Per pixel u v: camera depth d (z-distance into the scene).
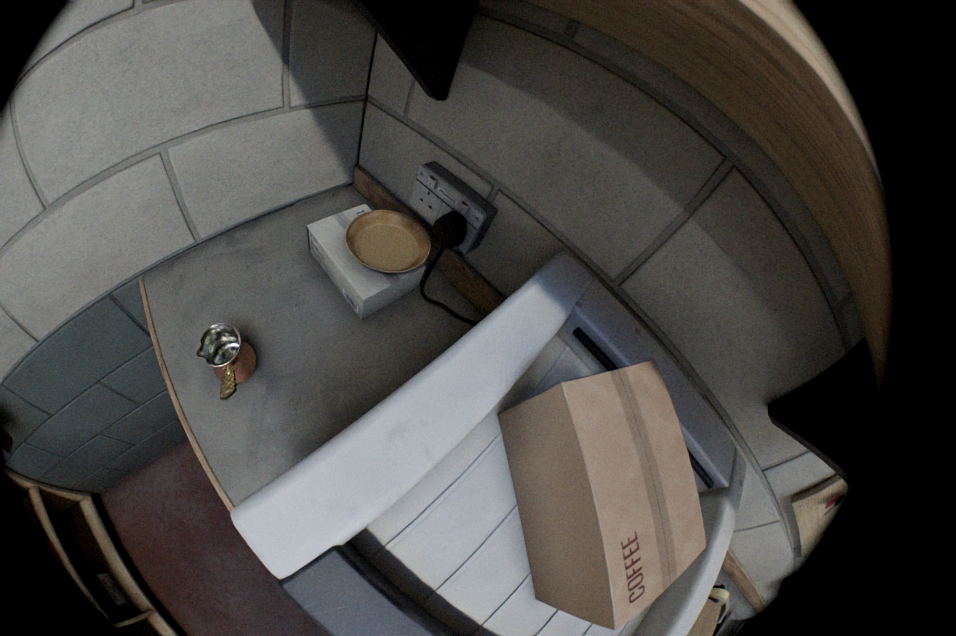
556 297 0.262
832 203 0.051
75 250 0.249
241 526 0.104
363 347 0.452
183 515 0.691
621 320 0.273
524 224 0.412
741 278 0.209
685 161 0.215
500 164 0.392
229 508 0.258
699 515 0.113
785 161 0.095
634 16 0.091
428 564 0.146
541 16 0.234
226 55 0.272
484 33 0.294
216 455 0.293
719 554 0.120
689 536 0.103
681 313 0.284
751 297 0.204
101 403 0.433
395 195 0.602
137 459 0.677
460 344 0.209
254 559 0.698
